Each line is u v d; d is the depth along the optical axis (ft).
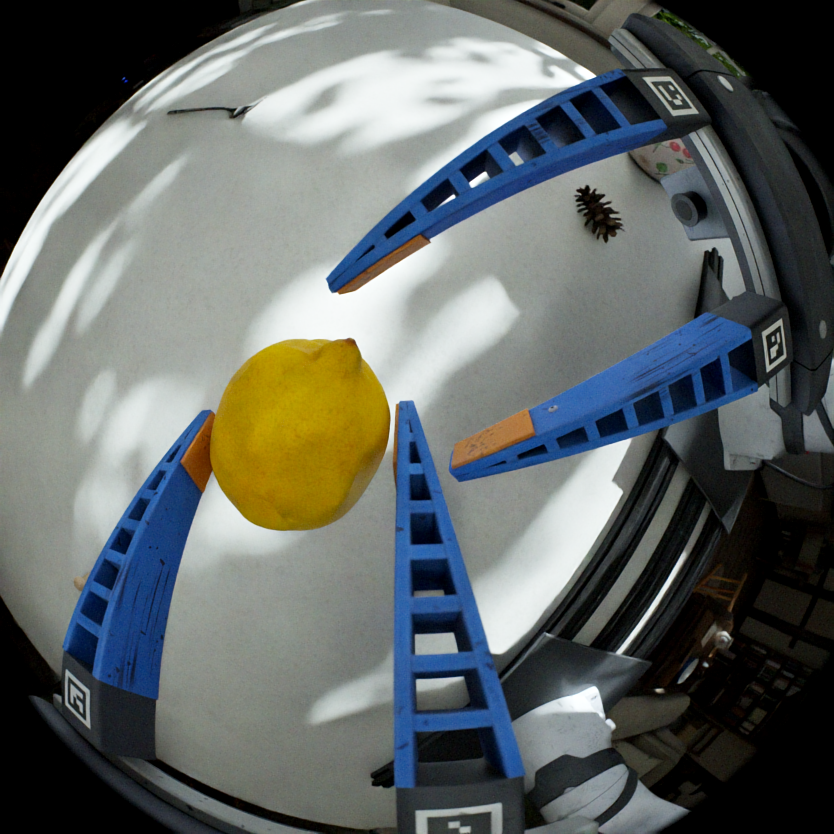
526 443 0.255
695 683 4.771
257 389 0.235
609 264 0.998
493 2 1.148
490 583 0.946
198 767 0.723
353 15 0.761
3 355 0.538
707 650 2.344
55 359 0.659
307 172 0.815
